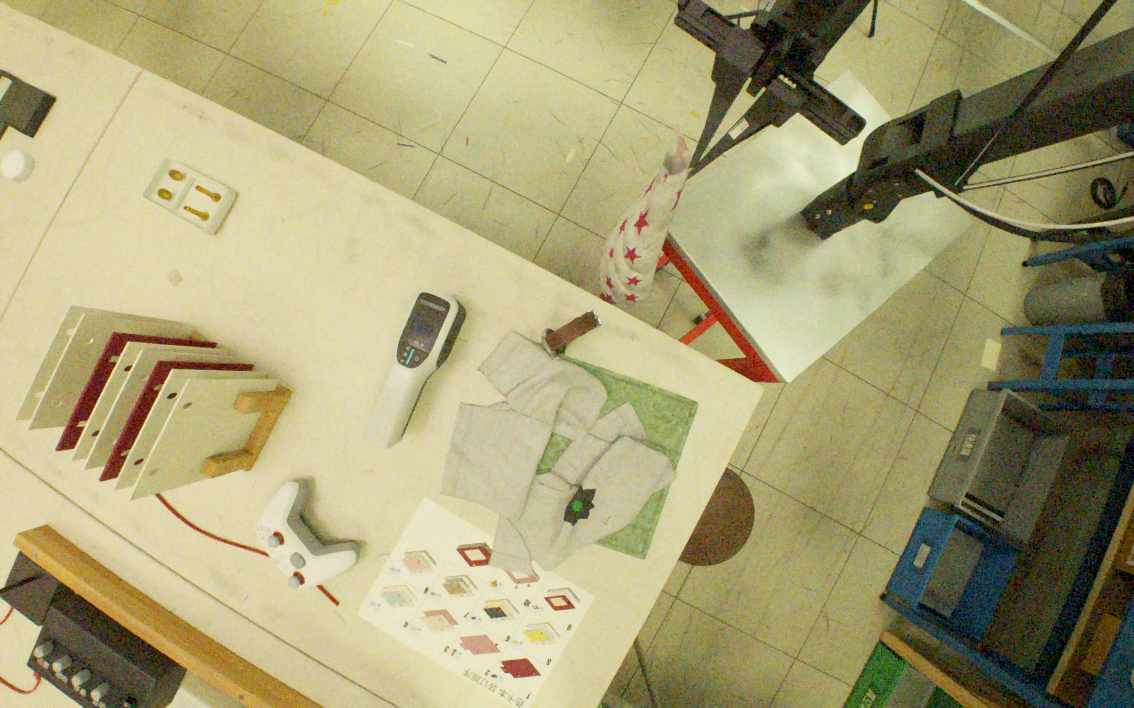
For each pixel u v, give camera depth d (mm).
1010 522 1113
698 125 1223
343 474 419
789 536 1159
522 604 412
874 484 1166
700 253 394
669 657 1142
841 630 1144
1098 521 1019
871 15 1244
